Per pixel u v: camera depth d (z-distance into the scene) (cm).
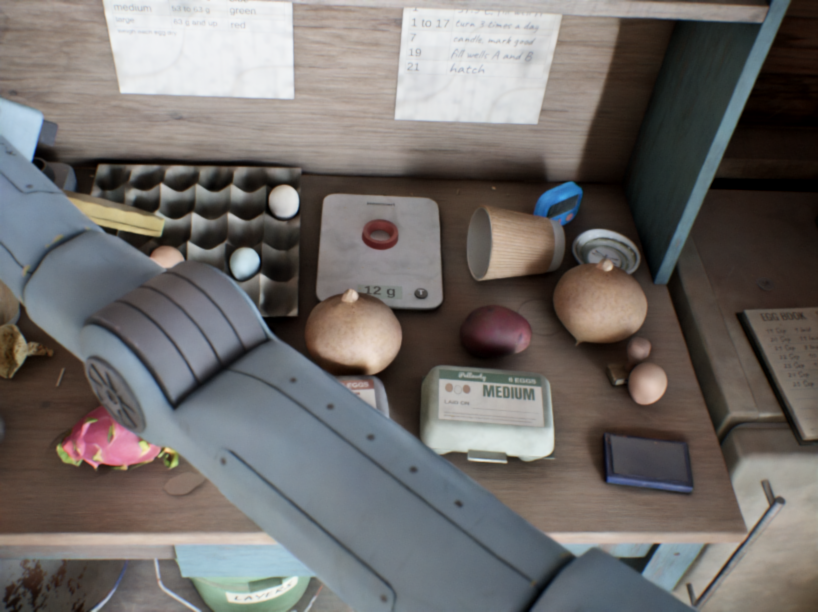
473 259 124.6
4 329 105.9
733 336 118.9
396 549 45.2
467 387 101.3
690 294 123.8
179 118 127.0
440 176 136.8
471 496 47.3
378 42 118.9
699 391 112.2
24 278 61.1
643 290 123.6
